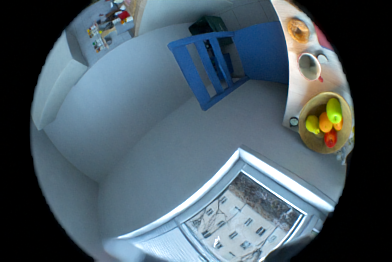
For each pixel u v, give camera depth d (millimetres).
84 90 395
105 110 610
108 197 483
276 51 252
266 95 566
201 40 329
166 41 652
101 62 402
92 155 611
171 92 941
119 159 841
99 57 359
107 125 665
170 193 385
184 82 974
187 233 267
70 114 342
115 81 575
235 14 348
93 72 392
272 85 616
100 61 390
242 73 956
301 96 172
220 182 439
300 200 133
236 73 1028
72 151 411
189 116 804
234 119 554
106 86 538
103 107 588
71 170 351
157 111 936
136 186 488
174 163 514
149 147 739
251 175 386
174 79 898
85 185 455
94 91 475
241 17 346
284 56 231
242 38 352
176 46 298
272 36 193
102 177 732
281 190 242
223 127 550
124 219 305
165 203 351
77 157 467
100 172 706
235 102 671
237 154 439
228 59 897
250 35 294
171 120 897
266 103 514
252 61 443
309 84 112
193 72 411
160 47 658
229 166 440
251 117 500
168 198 368
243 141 424
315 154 148
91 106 500
